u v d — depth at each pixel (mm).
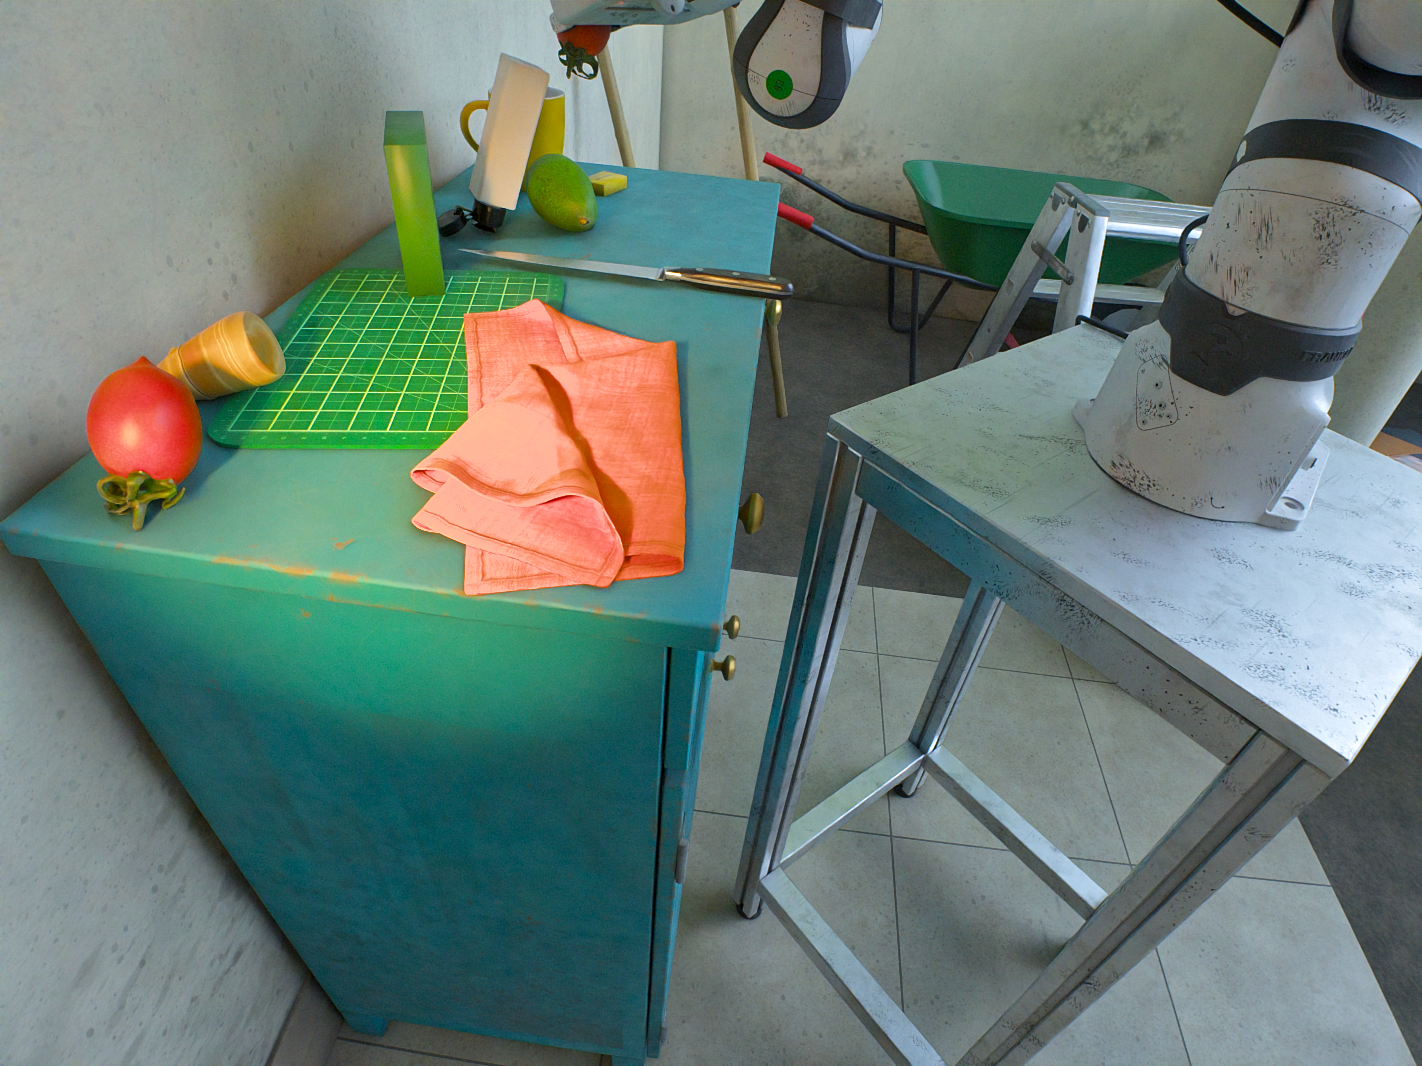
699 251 814
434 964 774
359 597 410
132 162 498
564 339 604
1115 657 472
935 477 545
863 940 1111
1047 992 628
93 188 470
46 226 442
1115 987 1081
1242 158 455
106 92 468
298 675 481
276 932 802
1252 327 465
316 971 832
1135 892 518
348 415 514
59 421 471
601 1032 853
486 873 628
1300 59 440
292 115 660
